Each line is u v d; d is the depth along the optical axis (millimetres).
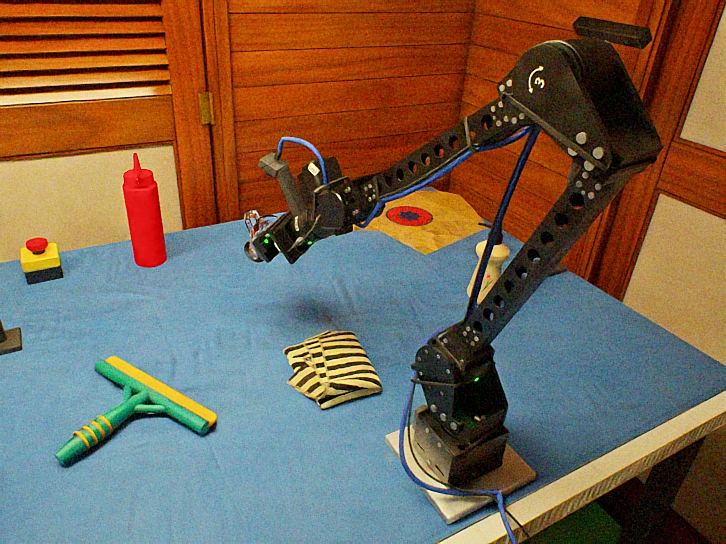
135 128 1363
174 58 1332
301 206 938
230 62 1388
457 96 1789
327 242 1382
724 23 1115
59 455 757
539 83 497
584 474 808
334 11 1466
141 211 1162
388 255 1340
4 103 1212
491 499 750
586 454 837
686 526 1415
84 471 765
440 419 765
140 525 700
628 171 494
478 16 1663
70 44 1226
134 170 1147
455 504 734
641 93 1253
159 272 1220
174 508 723
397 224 1485
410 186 693
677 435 884
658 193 1304
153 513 715
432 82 1718
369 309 1138
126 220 1467
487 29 1641
